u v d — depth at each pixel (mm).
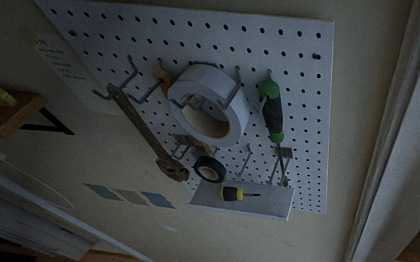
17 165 784
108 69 396
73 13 330
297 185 596
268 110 376
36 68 445
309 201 652
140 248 1457
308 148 480
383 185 505
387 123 401
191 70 348
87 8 321
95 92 328
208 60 357
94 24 338
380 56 337
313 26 299
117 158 658
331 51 320
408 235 680
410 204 549
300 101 392
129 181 758
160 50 355
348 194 635
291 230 889
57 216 1122
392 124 385
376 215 613
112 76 407
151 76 395
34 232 1684
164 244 1303
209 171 518
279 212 574
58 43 395
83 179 796
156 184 748
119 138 582
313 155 495
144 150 608
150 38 342
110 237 1340
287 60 339
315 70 345
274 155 514
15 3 352
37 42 399
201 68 349
